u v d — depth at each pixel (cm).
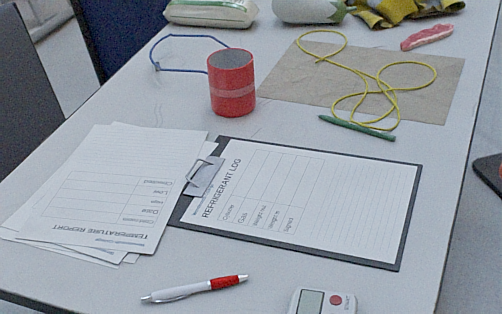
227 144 106.6
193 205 94.8
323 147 104.0
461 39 128.5
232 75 108.5
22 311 180.6
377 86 117.2
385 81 118.3
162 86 124.8
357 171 97.5
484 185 204.5
